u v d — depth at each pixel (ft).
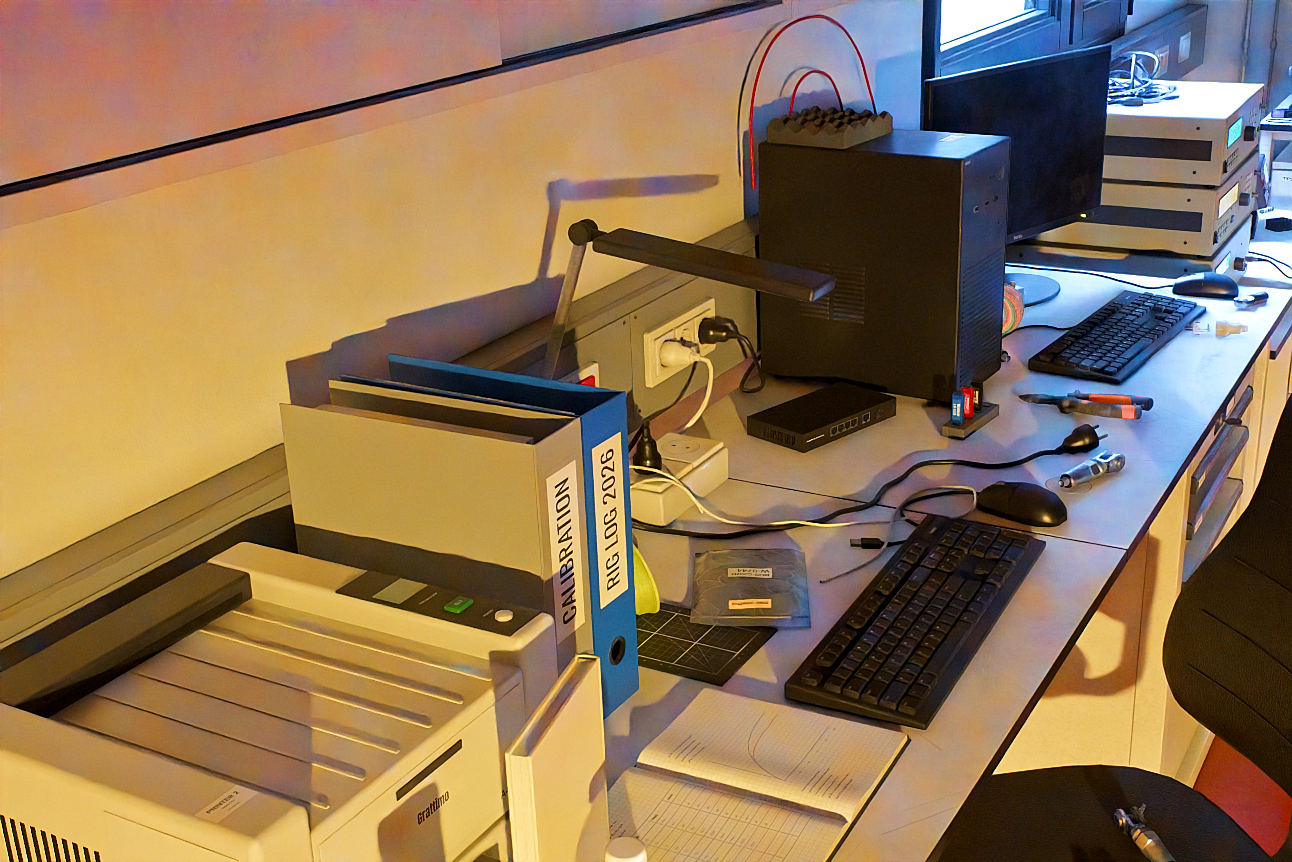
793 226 7.685
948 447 7.098
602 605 4.894
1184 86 10.867
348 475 4.797
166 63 3.346
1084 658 8.415
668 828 4.416
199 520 4.828
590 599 4.840
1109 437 7.140
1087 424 6.967
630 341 6.990
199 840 3.404
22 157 3.066
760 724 4.901
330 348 5.579
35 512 4.556
